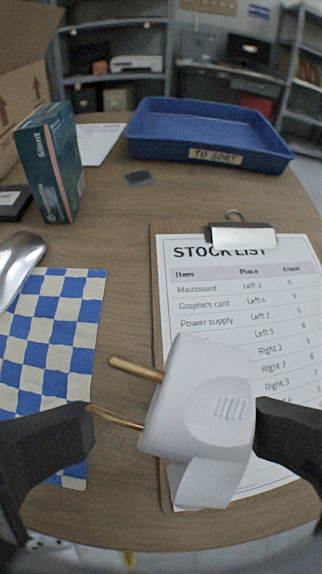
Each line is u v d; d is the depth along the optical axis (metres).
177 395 0.071
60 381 0.173
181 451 0.065
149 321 0.215
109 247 0.268
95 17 1.181
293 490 0.102
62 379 0.175
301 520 0.076
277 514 0.088
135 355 0.195
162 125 0.485
